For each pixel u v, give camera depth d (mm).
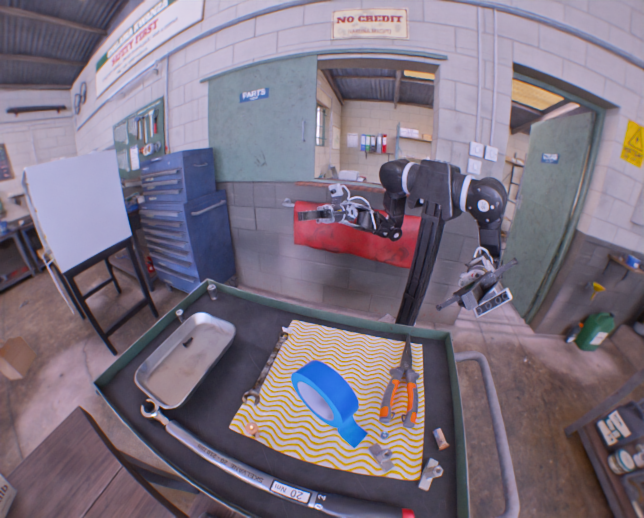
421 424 272
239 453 229
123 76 1402
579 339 1039
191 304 541
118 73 1375
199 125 1479
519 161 2684
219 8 925
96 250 937
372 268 1599
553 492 315
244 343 443
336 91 3056
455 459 203
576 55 416
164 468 571
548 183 1242
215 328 453
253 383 354
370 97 3418
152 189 1379
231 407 302
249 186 1607
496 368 1121
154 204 1351
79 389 743
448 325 1593
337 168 4214
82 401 687
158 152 1687
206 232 1529
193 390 297
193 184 1328
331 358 419
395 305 1677
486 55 696
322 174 3088
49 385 650
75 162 680
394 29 802
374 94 3237
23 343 677
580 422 467
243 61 1142
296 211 1440
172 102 1433
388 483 191
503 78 724
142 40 1130
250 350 427
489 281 284
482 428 770
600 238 795
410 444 243
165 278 1724
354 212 694
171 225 1325
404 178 585
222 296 586
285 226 1668
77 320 1261
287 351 432
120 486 123
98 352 1055
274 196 1584
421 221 602
